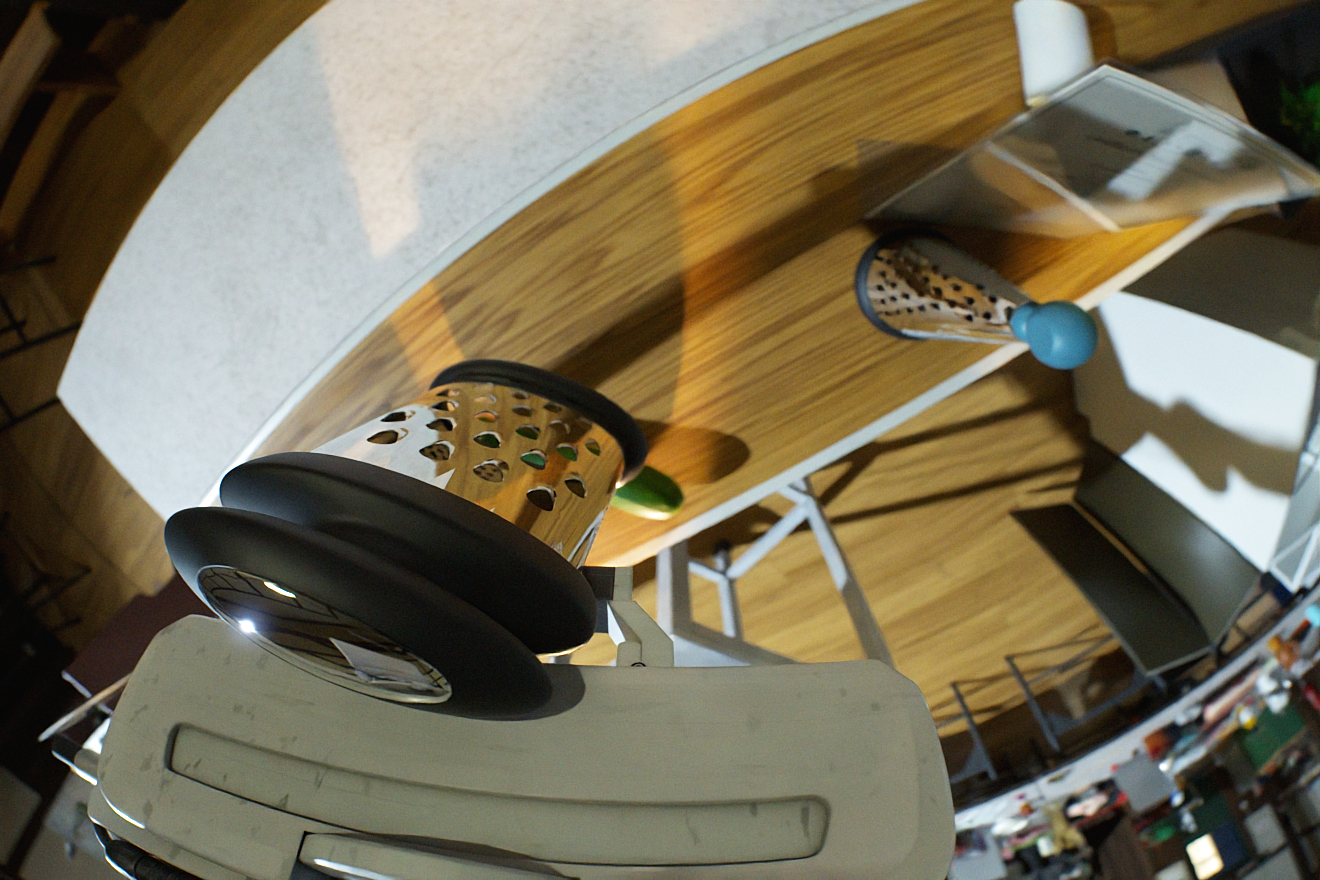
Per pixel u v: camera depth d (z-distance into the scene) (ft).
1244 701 4.047
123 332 1.513
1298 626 3.353
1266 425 1.941
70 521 6.109
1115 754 4.284
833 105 1.138
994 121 1.098
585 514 0.571
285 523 0.294
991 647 6.437
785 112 1.160
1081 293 1.330
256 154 1.222
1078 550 4.111
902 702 0.337
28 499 5.997
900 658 6.490
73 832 2.395
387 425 0.552
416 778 0.288
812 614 6.046
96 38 2.422
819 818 0.272
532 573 0.382
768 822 0.273
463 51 1.100
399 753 0.304
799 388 1.555
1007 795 4.531
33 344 3.422
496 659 0.292
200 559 0.264
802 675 0.375
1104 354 3.711
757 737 0.327
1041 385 4.515
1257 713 4.155
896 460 4.999
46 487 5.789
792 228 1.325
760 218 1.317
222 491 0.367
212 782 0.253
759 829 0.268
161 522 5.877
